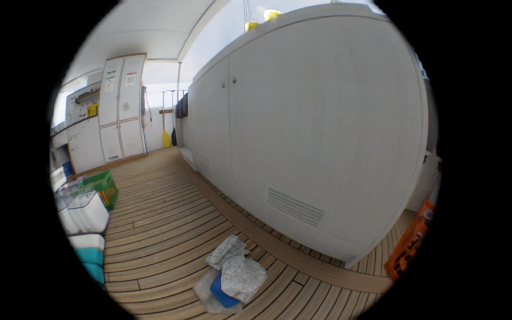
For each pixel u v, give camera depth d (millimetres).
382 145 108
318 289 117
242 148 424
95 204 155
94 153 629
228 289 147
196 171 1020
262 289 170
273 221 422
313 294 106
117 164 1039
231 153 484
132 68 817
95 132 606
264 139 339
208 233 401
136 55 750
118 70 621
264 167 363
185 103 916
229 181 551
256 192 418
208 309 81
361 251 119
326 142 209
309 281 161
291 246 326
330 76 159
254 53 277
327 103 186
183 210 520
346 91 145
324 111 196
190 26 807
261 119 331
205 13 598
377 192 119
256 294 153
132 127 1161
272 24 192
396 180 78
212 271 219
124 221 299
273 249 326
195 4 395
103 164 796
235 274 196
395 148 81
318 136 220
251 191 439
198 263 253
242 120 392
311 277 173
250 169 416
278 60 233
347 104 153
